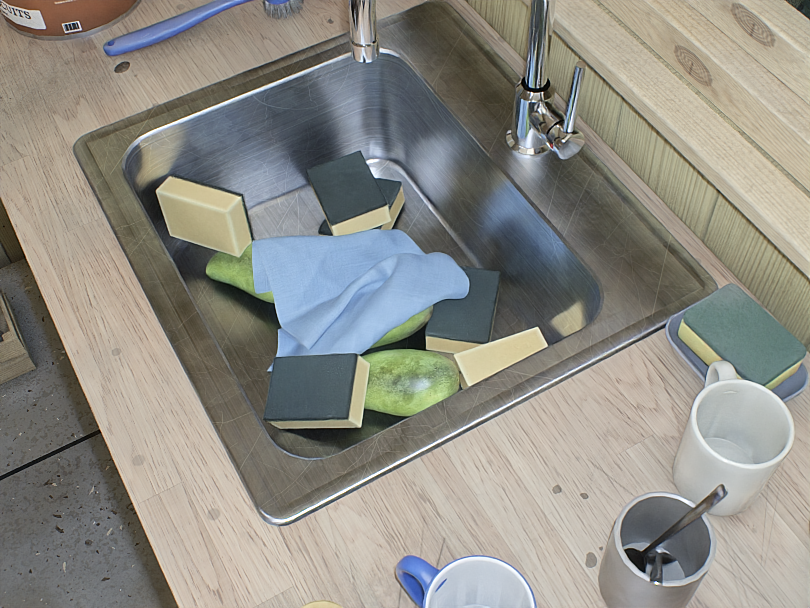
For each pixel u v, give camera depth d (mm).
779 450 784
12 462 1884
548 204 1031
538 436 876
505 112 1114
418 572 717
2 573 1753
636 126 1020
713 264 982
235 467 864
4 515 1819
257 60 1182
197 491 853
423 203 1267
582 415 887
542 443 871
